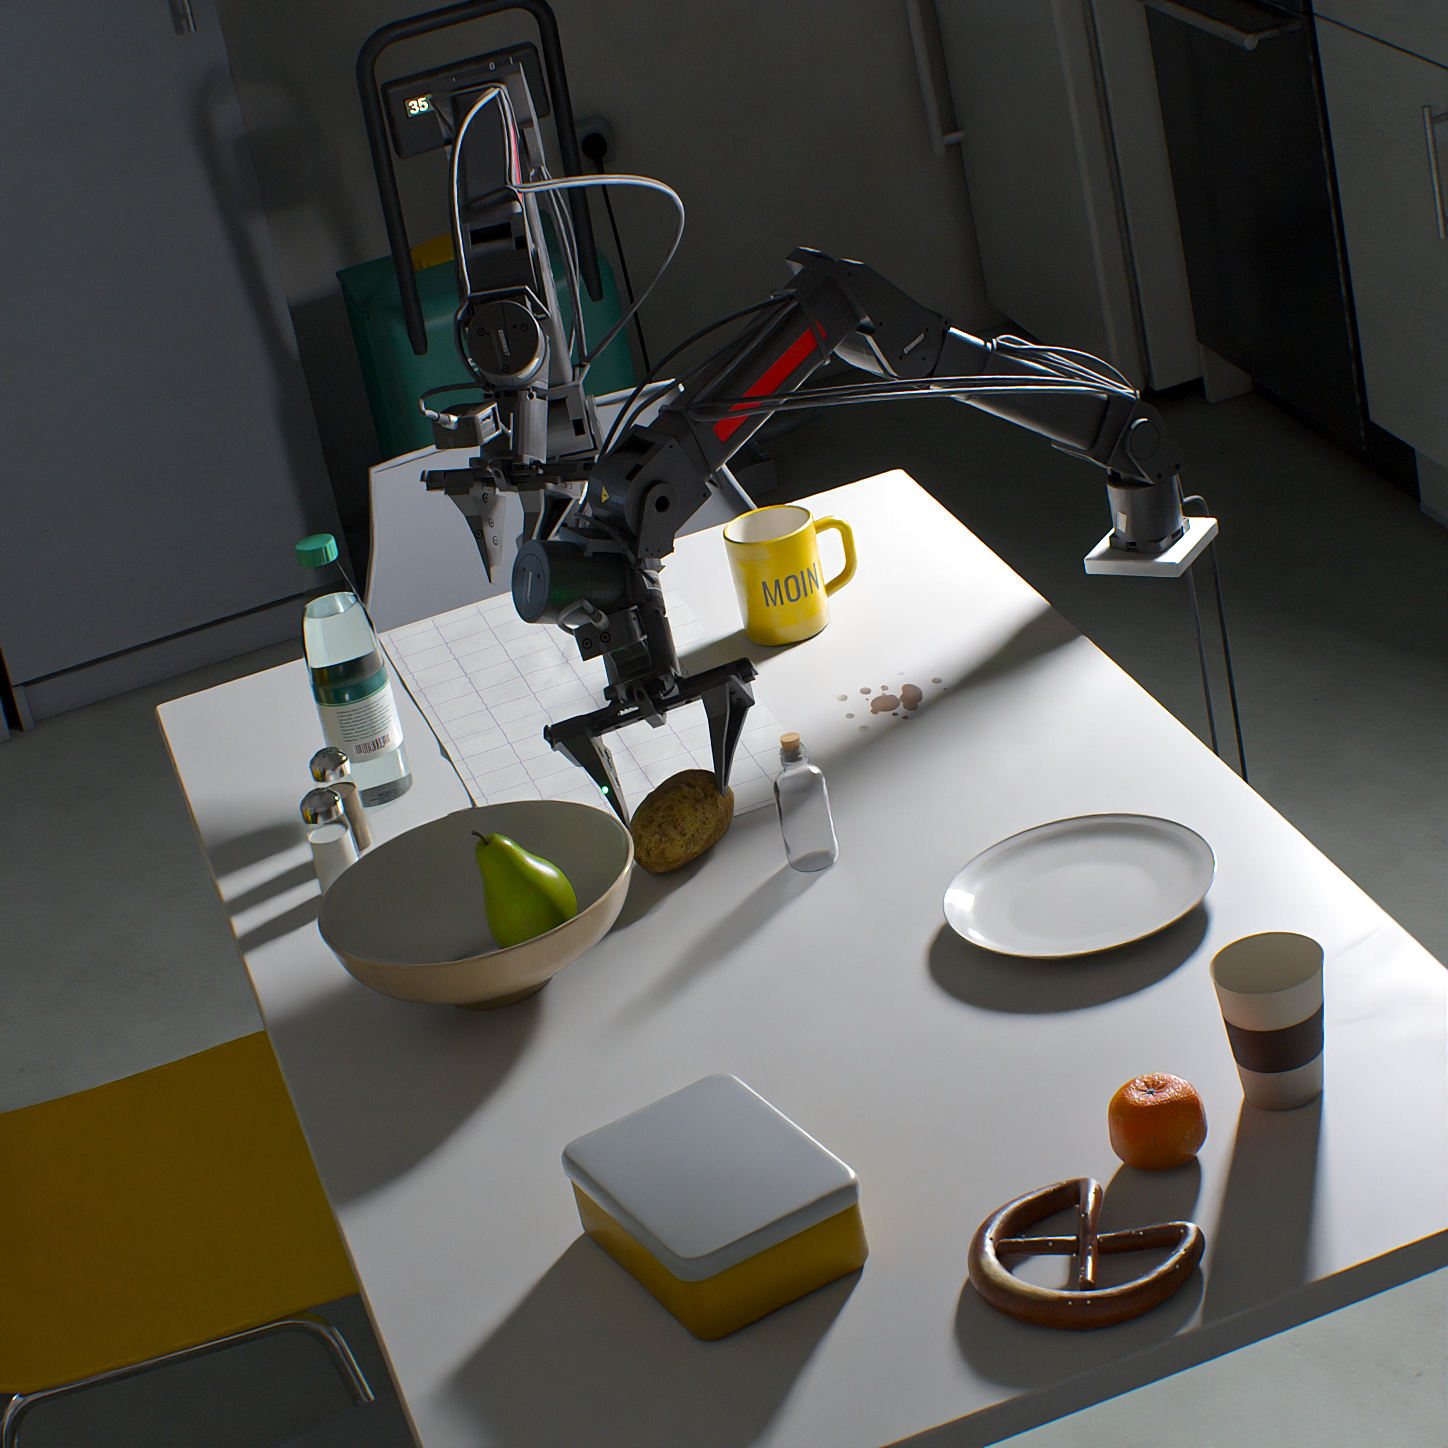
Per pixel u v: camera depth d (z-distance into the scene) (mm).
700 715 2837
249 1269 2756
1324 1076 2153
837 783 2674
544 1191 2225
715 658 2932
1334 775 4141
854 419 5591
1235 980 2148
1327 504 4884
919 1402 1937
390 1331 2112
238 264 4974
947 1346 1980
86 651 5103
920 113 5694
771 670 2892
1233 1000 2096
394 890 2547
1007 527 5049
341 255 5481
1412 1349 3099
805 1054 2314
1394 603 4541
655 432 2634
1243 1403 3084
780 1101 2266
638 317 5669
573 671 2972
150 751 4966
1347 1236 1992
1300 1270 1972
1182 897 2376
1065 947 2352
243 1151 2938
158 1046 4141
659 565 2670
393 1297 2147
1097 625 4674
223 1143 2956
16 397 4940
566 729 2612
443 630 3120
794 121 5634
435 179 5485
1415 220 4373
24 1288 2815
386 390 4957
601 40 5489
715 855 2606
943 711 2750
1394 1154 2058
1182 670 4492
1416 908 3815
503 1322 2097
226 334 5004
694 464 2634
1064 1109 2184
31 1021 4269
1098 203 5184
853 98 5651
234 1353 3499
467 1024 2448
